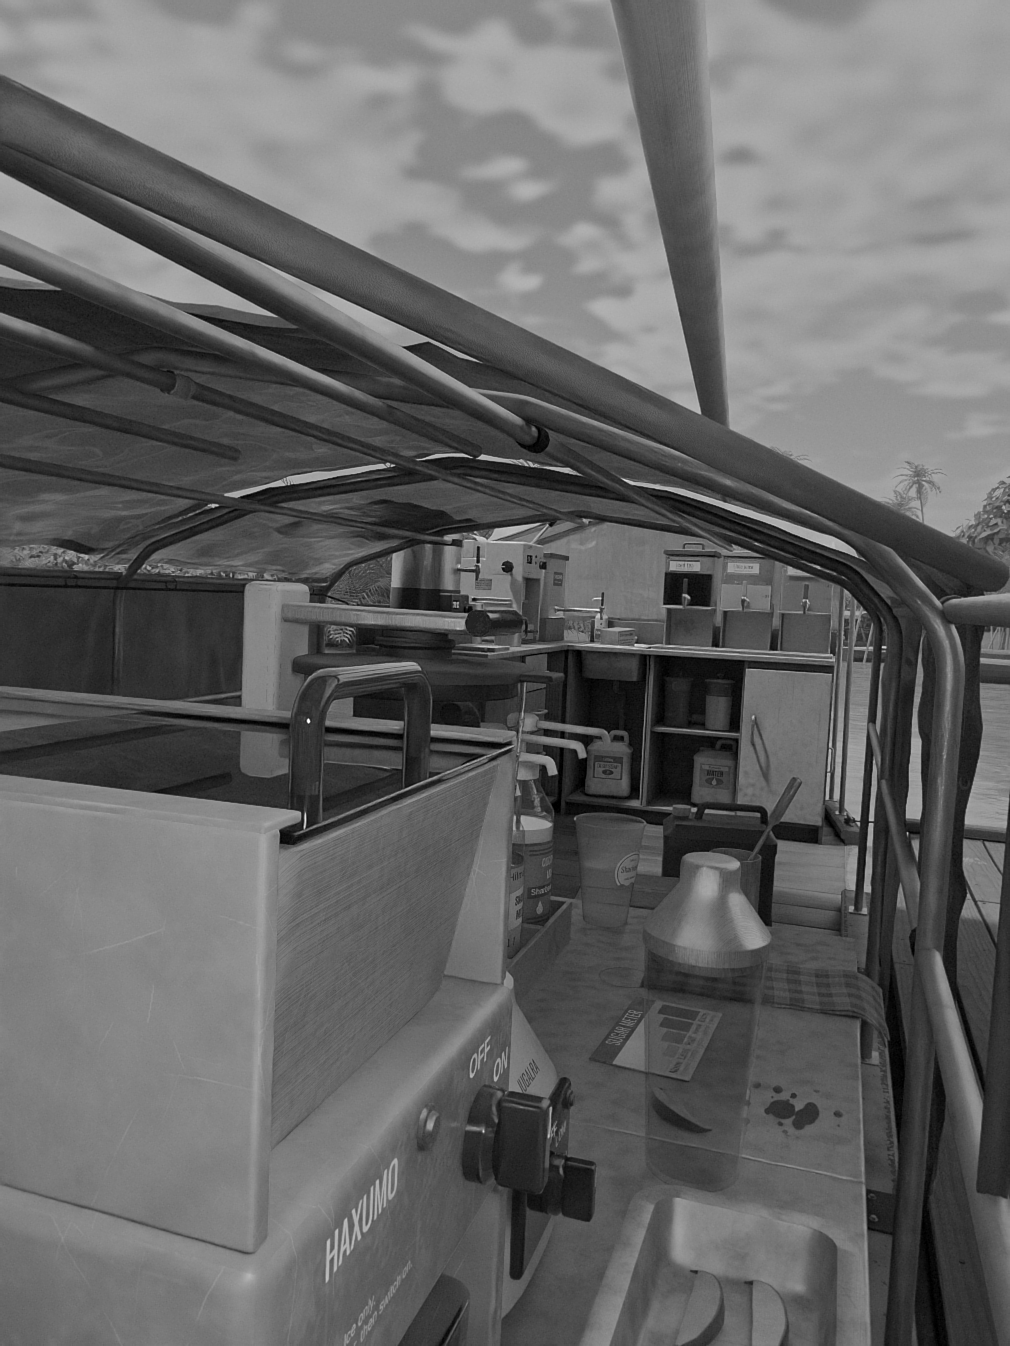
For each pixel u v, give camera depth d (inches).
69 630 93.25
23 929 10.09
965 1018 92.42
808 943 49.38
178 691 108.62
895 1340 38.80
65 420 64.34
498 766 15.62
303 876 10.07
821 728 154.65
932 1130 55.69
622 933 49.62
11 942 10.14
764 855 102.99
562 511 125.14
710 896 27.78
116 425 55.62
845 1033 39.05
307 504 98.84
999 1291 18.80
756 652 156.94
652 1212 24.46
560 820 165.31
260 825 9.19
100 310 46.09
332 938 11.12
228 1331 9.41
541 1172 14.57
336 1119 12.01
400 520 119.99
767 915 103.70
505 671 22.46
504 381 49.43
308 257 12.03
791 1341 22.43
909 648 76.26
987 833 164.08
